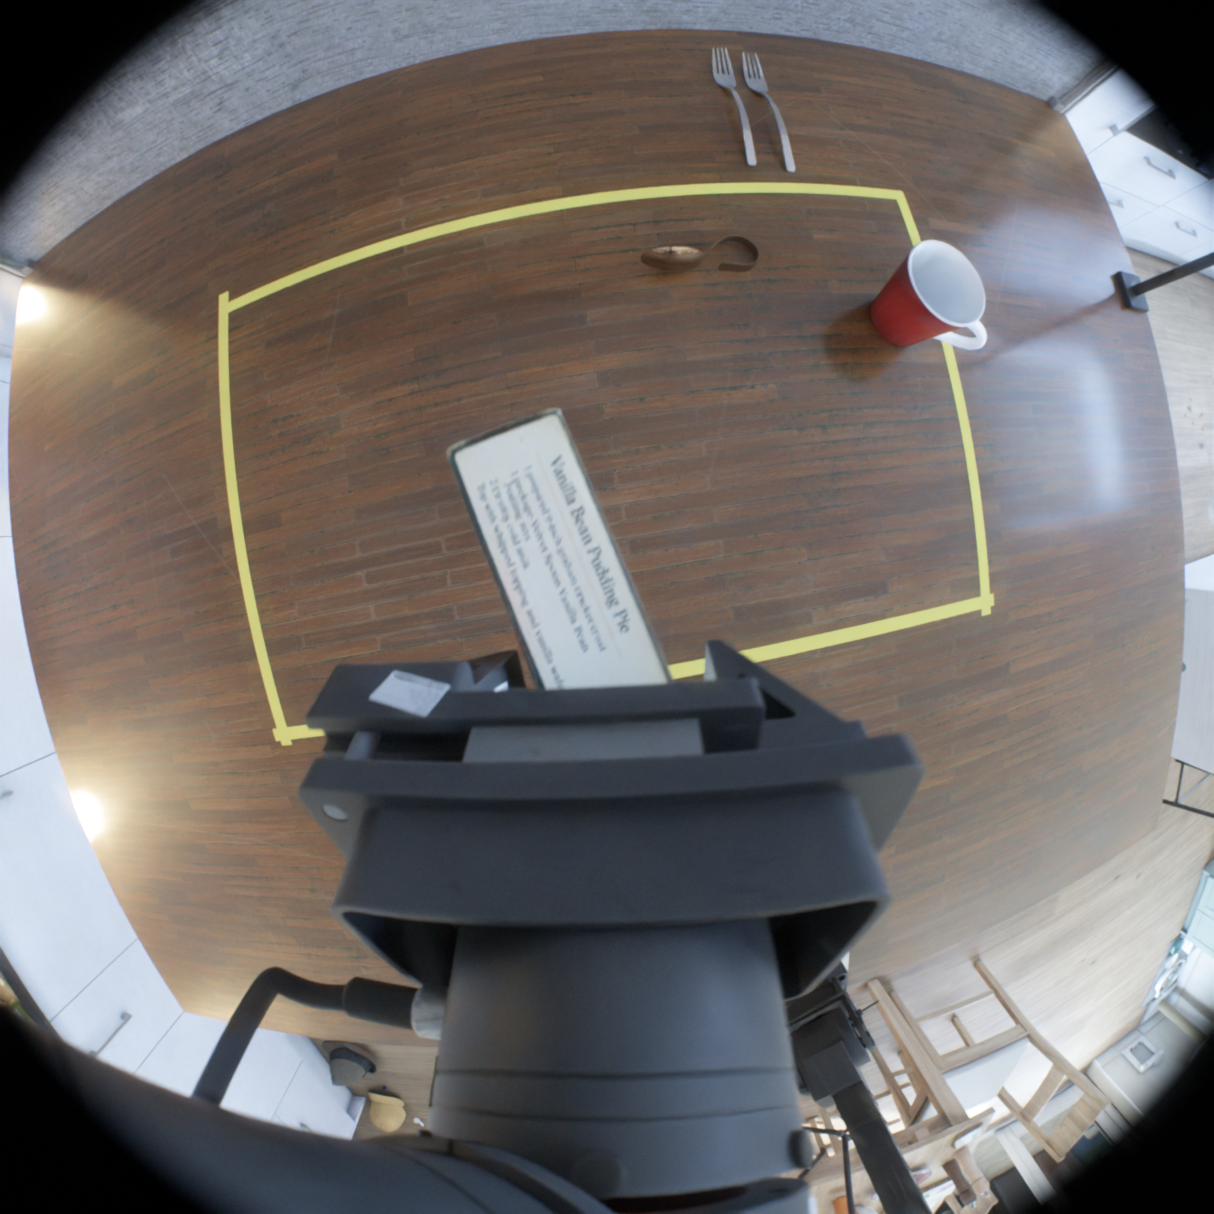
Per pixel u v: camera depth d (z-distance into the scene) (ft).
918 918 1.750
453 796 0.235
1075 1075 2.739
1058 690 1.659
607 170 1.383
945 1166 2.547
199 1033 3.092
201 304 1.364
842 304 1.465
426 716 0.283
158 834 1.587
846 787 0.235
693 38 1.303
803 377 1.491
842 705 1.615
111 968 2.509
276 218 1.341
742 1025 0.169
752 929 0.219
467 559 1.517
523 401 1.471
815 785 0.232
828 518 1.544
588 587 0.424
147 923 1.641
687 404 1.490
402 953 0.254
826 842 0.212
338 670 0.323
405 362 1.439
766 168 1.395
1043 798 1.717
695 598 1.556
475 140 1.346
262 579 1.495
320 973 1.681
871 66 1.326
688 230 1.421
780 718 0.397
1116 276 1.461
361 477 1.475
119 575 1.463
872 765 0.232
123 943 2.766
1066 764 1.705
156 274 1.327
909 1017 4.479
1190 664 3.309
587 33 1.287
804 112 1.363
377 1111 4.705
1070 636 1.635
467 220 1.388
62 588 1.451
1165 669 1.692
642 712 0.279
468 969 0.202
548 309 1.439
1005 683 1.640
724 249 1.432
